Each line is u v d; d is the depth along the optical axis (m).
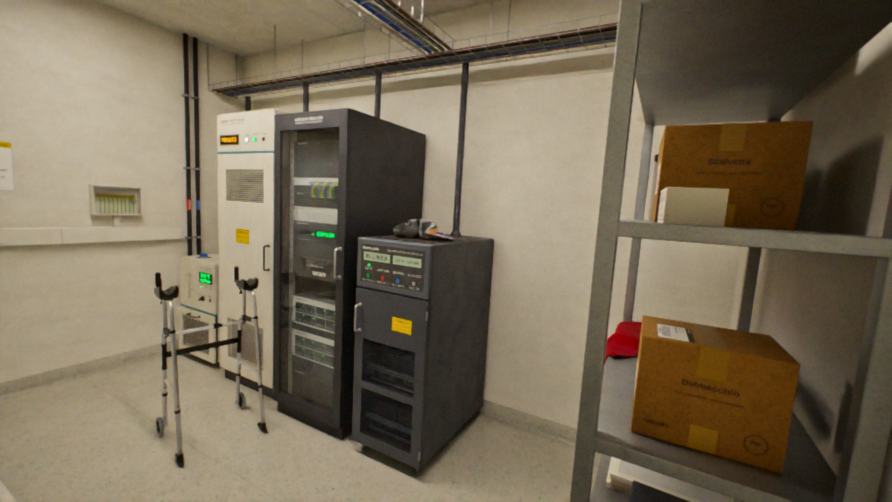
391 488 1.911
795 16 0.669
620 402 0.892
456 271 2.070
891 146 0.690
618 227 0.697
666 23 0.719
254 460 2.056
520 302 2.470
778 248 0.589
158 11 2.804
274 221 2.381
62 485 1.810
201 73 3.350
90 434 2.192
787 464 0.696
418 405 1.918
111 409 2.451
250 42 3.276
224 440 2.208
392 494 1.872
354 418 2.141
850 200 0.820
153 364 3.114
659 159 0.995
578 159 2.234
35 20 2.466
